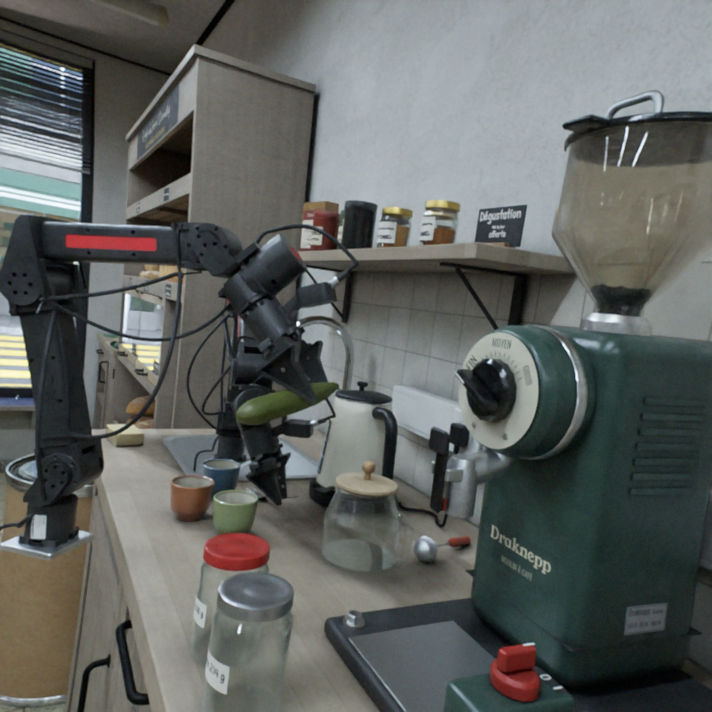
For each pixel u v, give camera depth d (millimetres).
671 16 910
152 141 2494
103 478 1224
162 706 618
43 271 844
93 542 1515
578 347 648
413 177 1463
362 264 1332
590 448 639
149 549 931
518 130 1155
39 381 792
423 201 1419
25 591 1917
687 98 875
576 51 1051
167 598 799
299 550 979
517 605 716
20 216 835
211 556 664
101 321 4030
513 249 937
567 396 614
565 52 1072
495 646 737
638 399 639
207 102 1834
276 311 825
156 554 917
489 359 657
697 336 831
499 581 742
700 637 819
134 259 841
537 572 690
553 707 565
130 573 859
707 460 699
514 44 1185
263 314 819
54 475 869
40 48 3707
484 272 1077
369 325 1612
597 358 633
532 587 696
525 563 706
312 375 880
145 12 2773
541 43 1123
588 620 656
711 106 846
